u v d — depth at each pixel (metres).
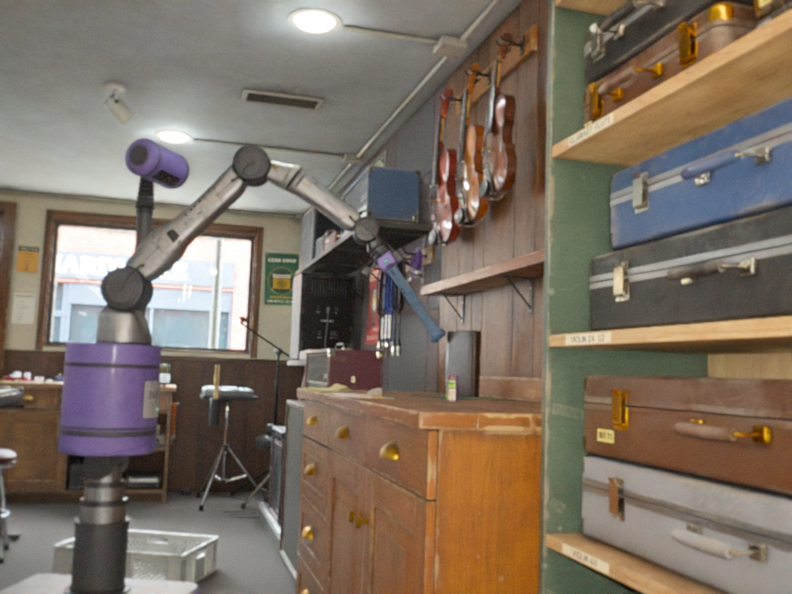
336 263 4.414
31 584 2.468
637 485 1.230
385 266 2.545
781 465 0.948
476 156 2.640
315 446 2.593
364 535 1.893
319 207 2.569
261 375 6.108
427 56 3.037
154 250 2.492
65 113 3.894
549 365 1.446
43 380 5.677
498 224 2.634
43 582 2.496
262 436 5.169
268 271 6.188
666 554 1.149
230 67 3.220
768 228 0.998
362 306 4.486
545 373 1.449
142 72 3.310
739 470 1.016
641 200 1.280
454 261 3.033
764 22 1.063
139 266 2.476
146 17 2.782
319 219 4.709
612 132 1.320
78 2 2.684
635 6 1.252
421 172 3.528
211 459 5.953
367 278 4.410
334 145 4.283
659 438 1.184
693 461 1.105
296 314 4.500
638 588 1.131
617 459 1.349
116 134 4.222
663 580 1.109
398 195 3.319
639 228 1.299
